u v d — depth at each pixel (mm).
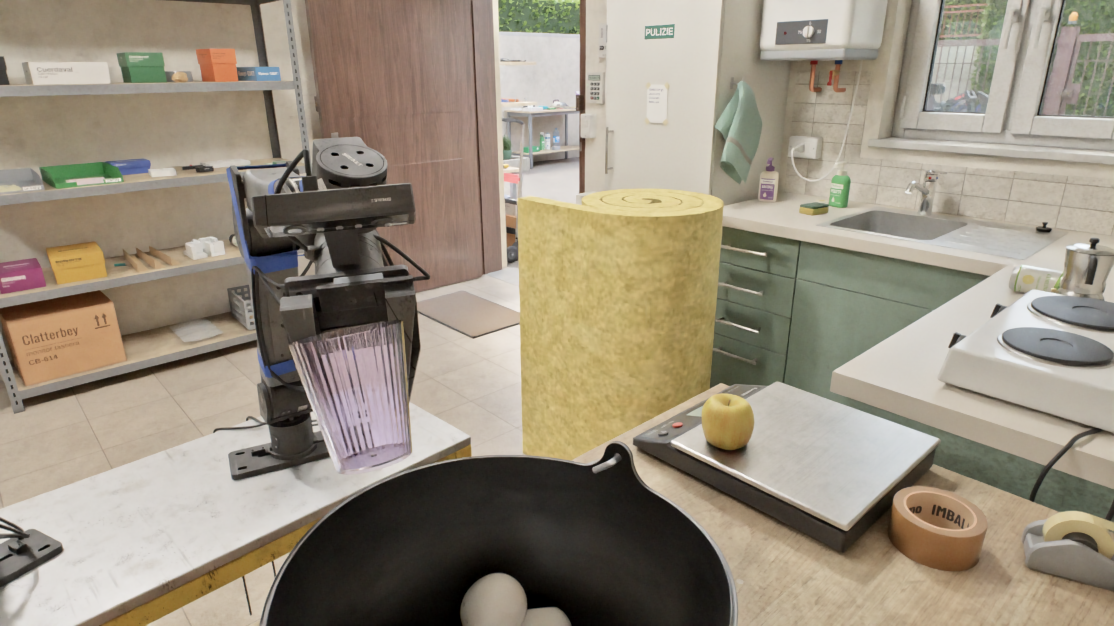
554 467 642
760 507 905
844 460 942
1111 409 969
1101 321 1190
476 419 2881
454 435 1126
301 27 3798
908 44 2553
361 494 577
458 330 3845
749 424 952
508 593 606
